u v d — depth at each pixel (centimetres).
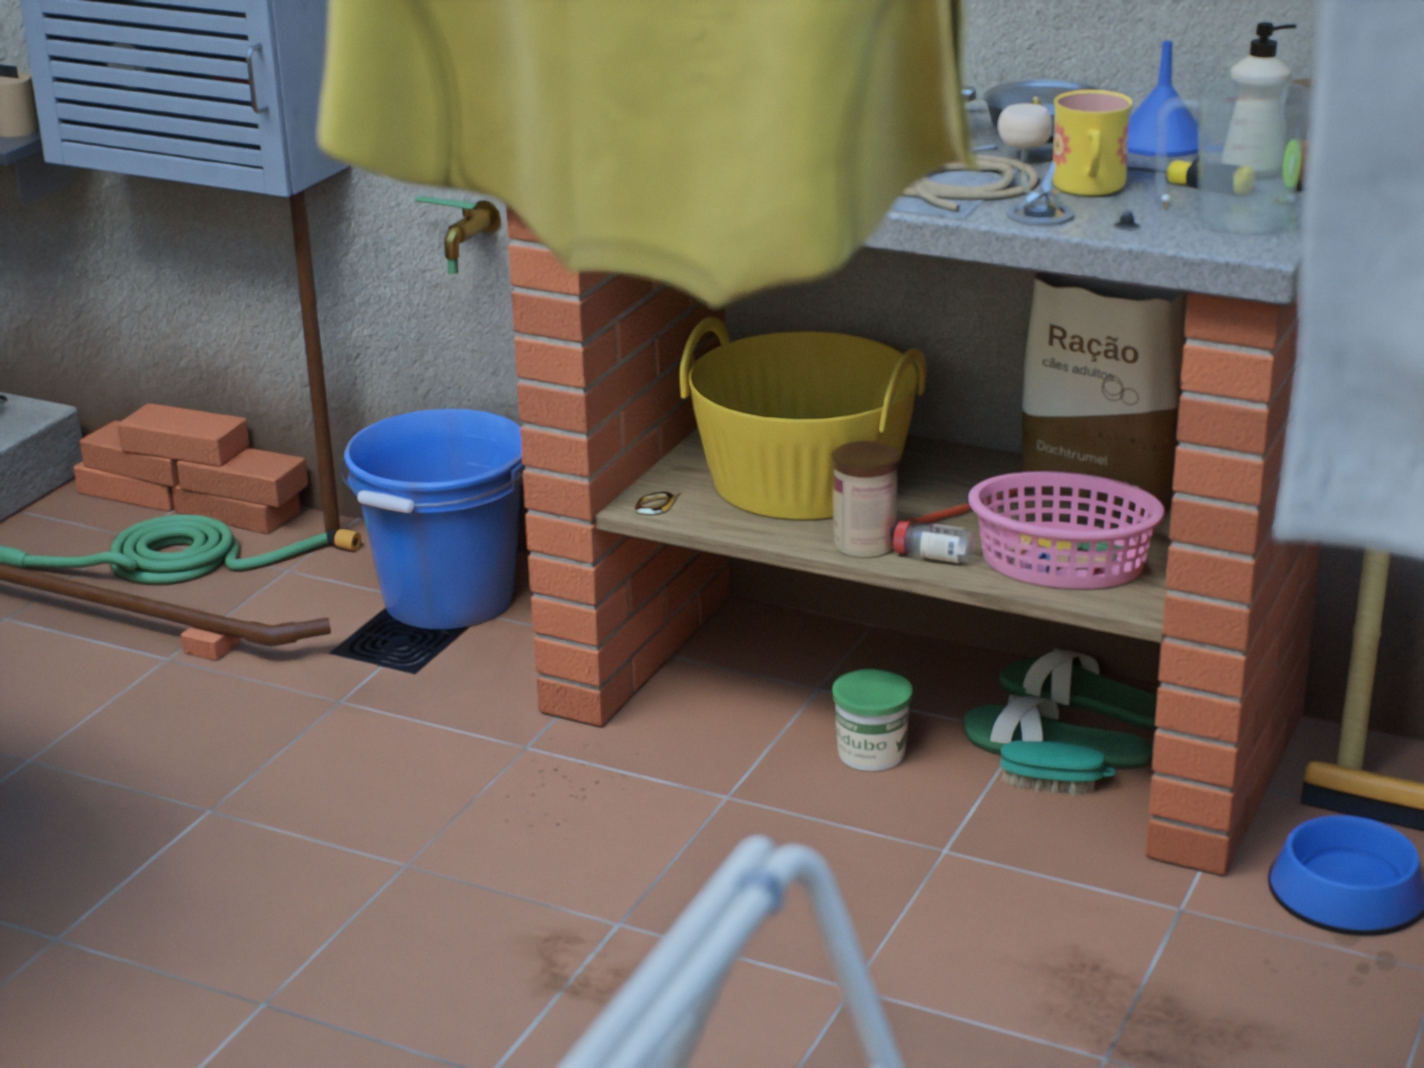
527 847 290.8
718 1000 262.7
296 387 370.2
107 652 337.9
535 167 148.1
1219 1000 260.6
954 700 320.4
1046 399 297.6
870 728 301.1
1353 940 270.0
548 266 287.6
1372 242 125.6
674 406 319.0
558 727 316.5
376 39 144.8
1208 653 269.4
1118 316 287.0
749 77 135.6
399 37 146.2
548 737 314.2
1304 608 299.3
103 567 362.2
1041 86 292.5
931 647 333.8
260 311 366.9
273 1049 256.8
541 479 302.1
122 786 305.7
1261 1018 257.7
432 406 359.6
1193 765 276.7
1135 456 294.1
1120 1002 260.8
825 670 328.7
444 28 147.1
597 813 297.3
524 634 340.0
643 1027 107.3
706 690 324.4
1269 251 246.9
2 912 280.9
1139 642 321.4
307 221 346.7
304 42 330.6
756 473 296.2
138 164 343.7
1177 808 280.2
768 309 325.6
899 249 261.8
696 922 114.5
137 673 332.2
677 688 325.1
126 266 375.4
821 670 328.7
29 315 389.7
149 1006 264.0
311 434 373.0
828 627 339.8
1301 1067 250.2
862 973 123.7
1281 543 275.4
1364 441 130.8
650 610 323.1
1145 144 277.4
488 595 341.3
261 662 334.2
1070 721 314.9
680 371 302.7
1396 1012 258.1
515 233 287.7
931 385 319.2
